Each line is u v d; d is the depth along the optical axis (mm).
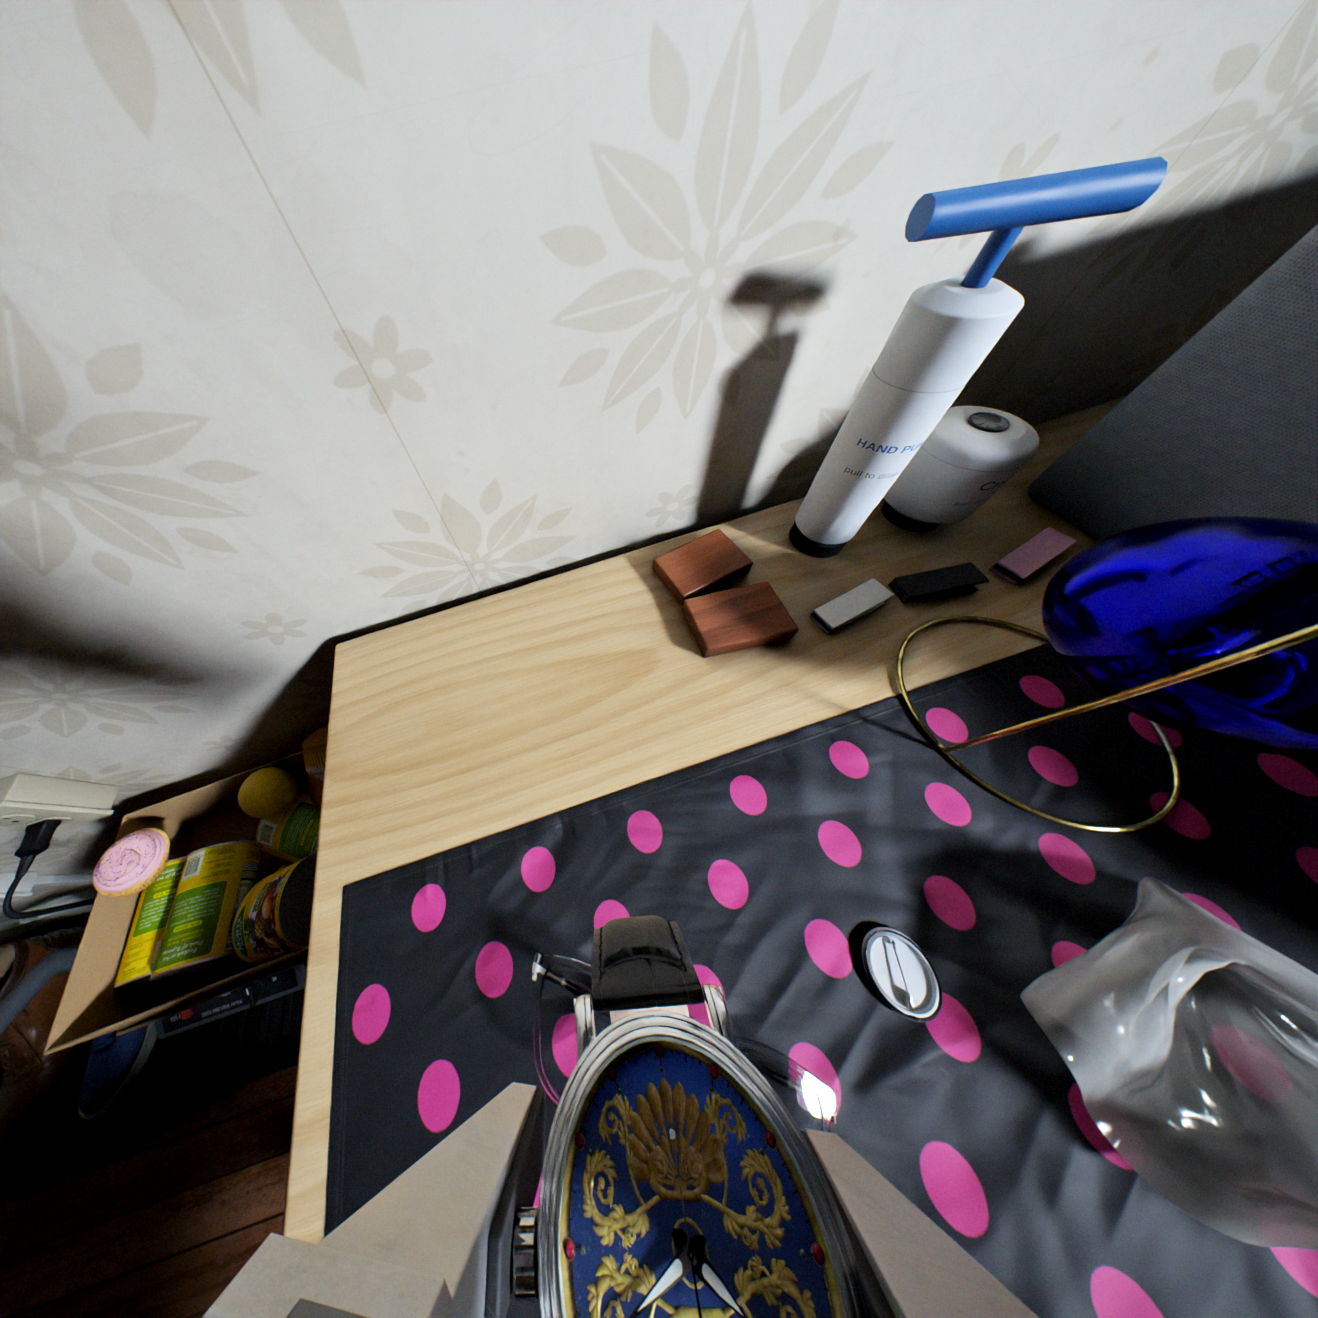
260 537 280
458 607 367
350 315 196
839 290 256
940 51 180
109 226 154
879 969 192
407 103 150
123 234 156
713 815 241
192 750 487
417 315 203
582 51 152
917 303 203
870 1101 171
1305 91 239
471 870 243
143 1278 595
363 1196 176
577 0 143
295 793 494
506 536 347
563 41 149
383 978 219
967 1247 149
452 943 223
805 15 161
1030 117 210
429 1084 193
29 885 641
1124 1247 145
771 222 215
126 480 226
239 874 455
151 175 147
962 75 189
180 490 239
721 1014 71
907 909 205
